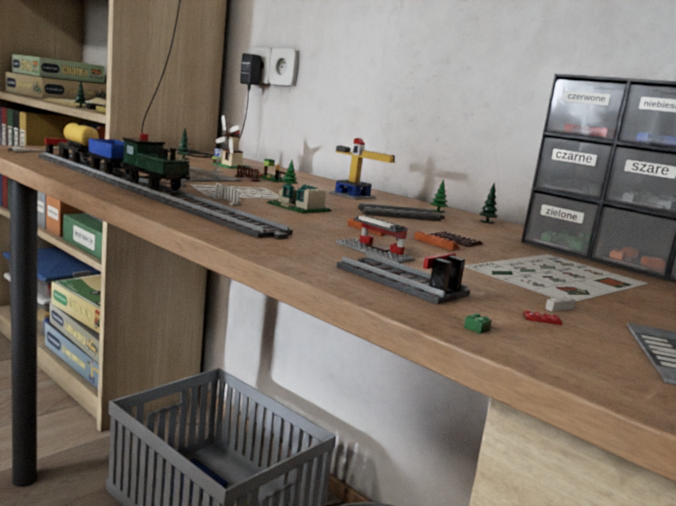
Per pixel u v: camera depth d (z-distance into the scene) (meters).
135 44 1.394
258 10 1.489
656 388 0.426
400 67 1.218
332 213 0.933
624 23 0.929
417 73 1.192
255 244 0.686
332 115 1.356
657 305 0.642
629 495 0.409
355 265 0.624
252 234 0.722
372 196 1.138
